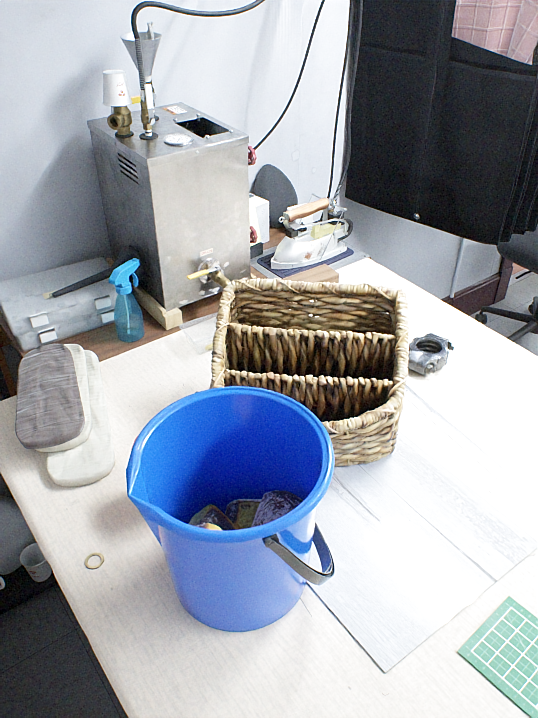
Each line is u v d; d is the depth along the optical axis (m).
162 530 0.819
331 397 1.156
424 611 0.951
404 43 1.751
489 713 0.841
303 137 1.969
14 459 1.193
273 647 0.910
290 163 1.990
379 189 2.050
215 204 1.458
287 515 0.766
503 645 0.911
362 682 0.872
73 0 1.391
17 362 1.763
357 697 0.856
